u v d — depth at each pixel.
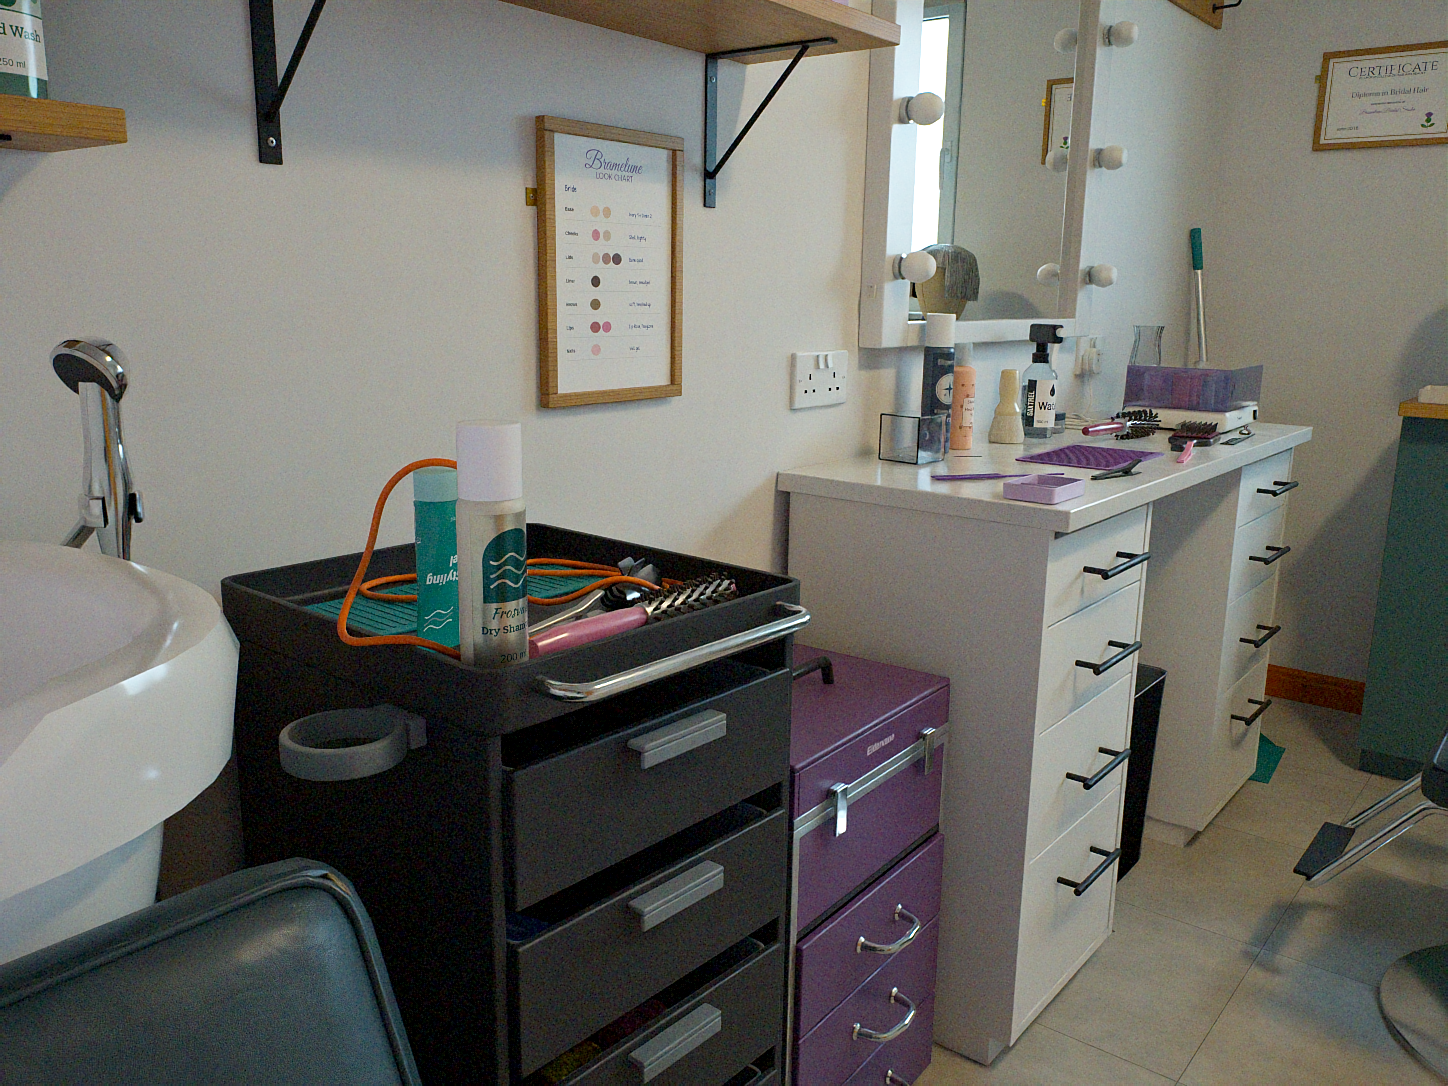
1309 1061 1.756
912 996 1.575
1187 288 3.171
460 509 0.837
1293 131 3.109
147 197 0.999
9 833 0.486
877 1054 1.509
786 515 1.824
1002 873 1.660
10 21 0.822
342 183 1.141
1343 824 2.071
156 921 0.552
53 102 0.815
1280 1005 1.893
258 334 1.096
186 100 1.013
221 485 1.089
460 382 1.289
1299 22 3.060
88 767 0.513
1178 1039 1.802
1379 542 3.136
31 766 0.492
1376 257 3.035
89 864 0.570
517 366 1.350
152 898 0.646
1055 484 1.642
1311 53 3.054
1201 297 3.121
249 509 1.114
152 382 1.025
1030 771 1.607
